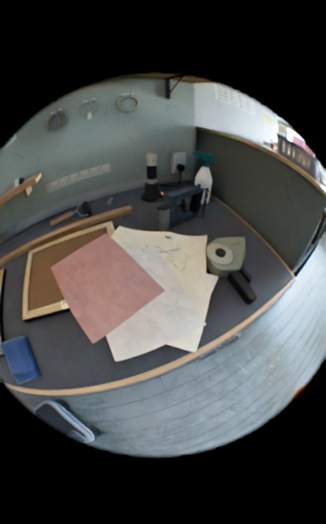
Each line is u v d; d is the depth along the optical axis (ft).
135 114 1.537
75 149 1.634
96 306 1.245
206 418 2.371
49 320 1.189
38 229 2.031
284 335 3.565
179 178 2.777
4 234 1.892
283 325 3.791
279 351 3.269
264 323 3.955
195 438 1.889
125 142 1.876
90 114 1.235
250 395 2.591
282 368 2.858
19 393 1.999
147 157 1.857
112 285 1.347
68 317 1.226
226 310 1.267
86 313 1.211
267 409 1.979
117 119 1.518
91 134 1.561
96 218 1.953
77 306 1.227
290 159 1.078
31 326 1.124
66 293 1.305
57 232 1.824
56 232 1.826
